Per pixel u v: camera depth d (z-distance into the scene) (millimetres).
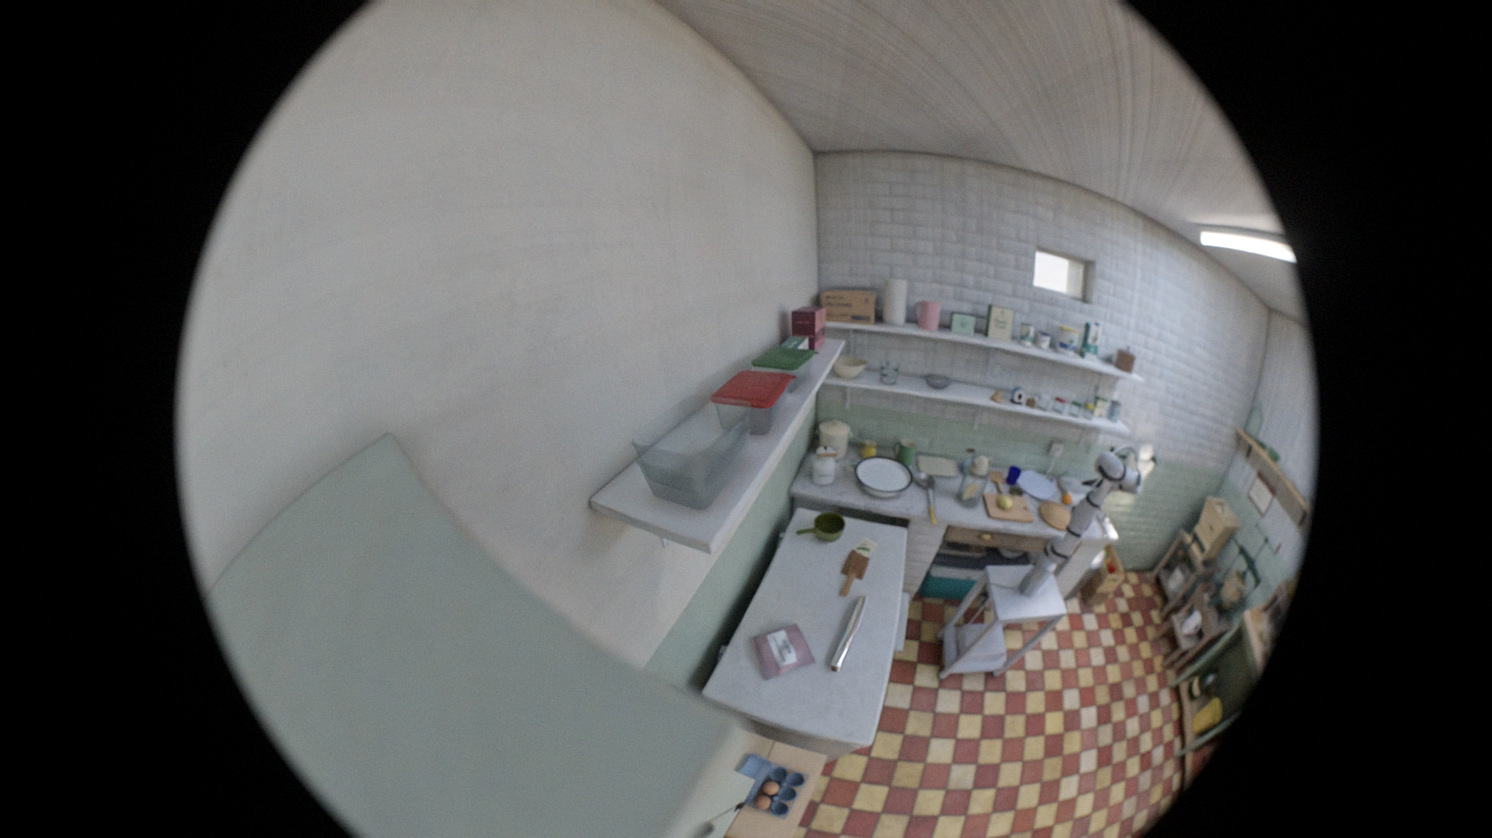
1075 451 1367
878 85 588
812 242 1466
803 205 1257
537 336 344
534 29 133
